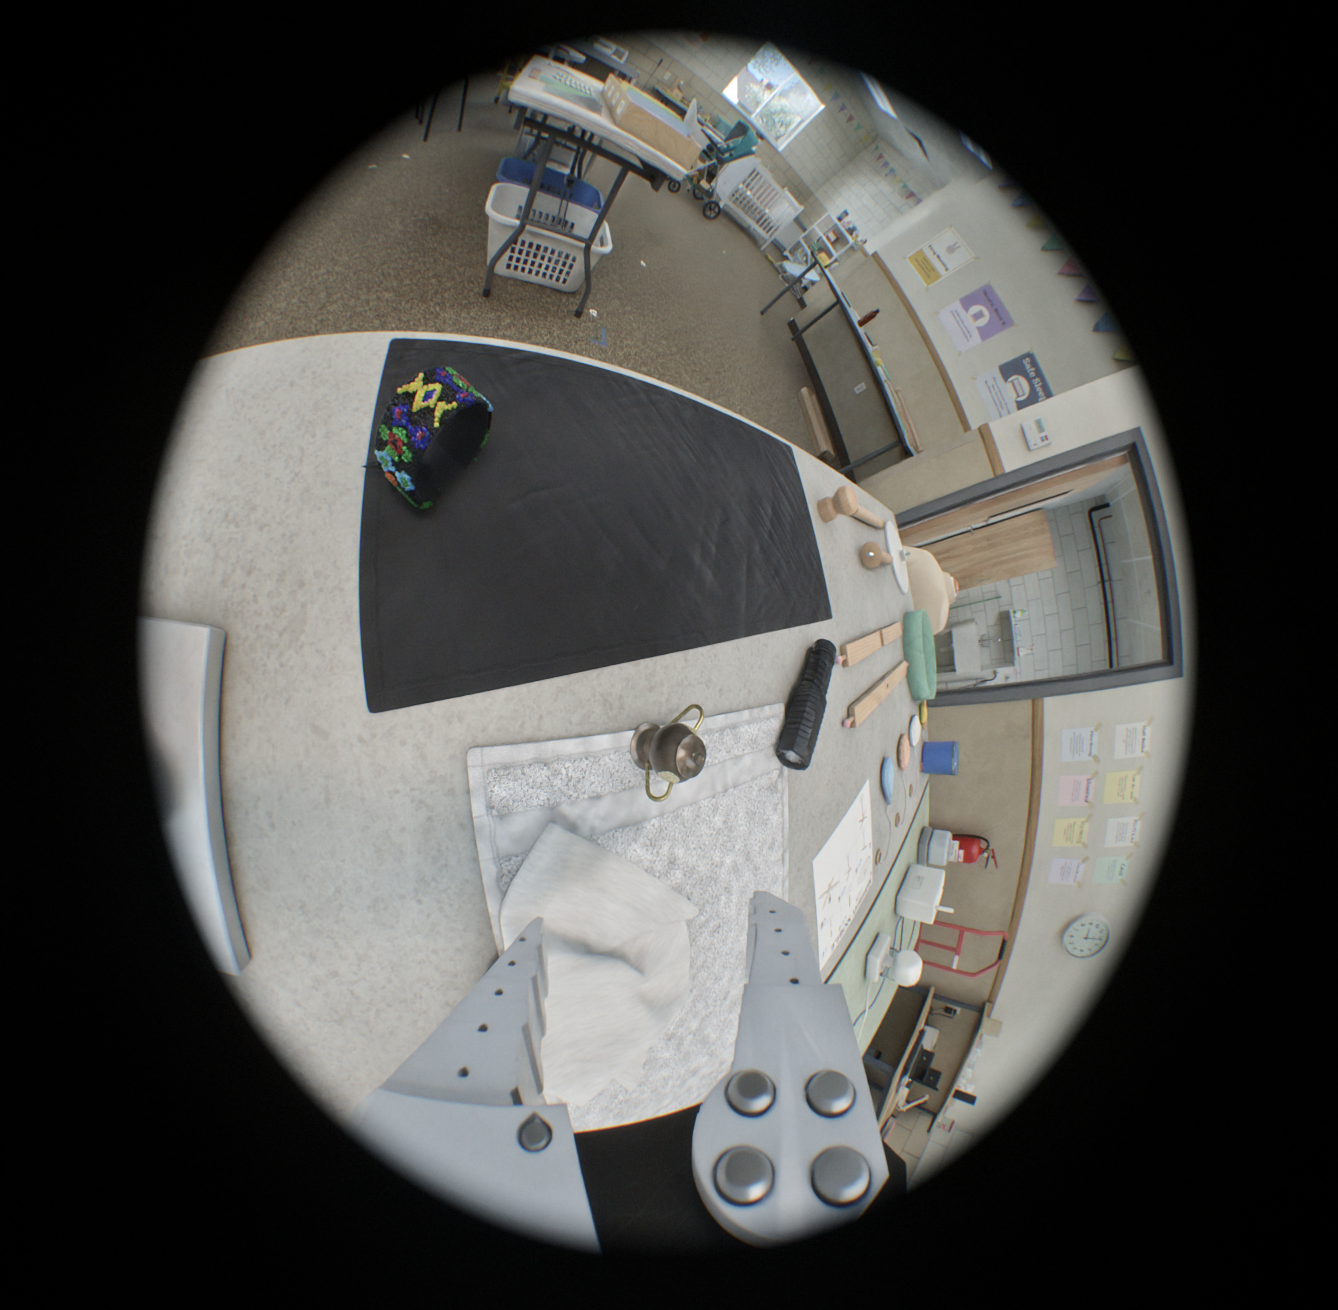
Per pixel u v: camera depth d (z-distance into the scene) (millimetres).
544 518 194
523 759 166
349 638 120
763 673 302
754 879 260
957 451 1157
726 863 243
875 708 481
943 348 1539
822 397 2583
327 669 111
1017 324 979
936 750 661
